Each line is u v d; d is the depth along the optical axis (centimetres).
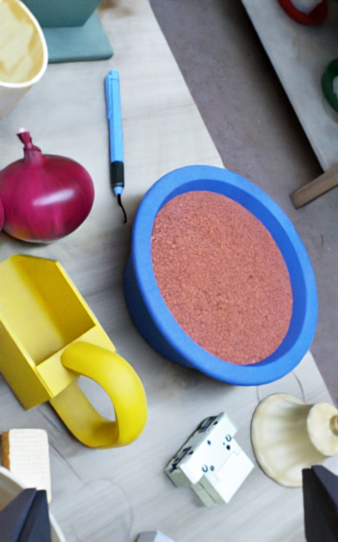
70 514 50.3
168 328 51.4
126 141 65.8
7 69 52.1
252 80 219.6
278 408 62.6
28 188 50.5
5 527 12.5
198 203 59.3
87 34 66.1
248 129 210.2
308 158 221.8
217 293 56.3
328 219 216.8
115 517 52.2
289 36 210.9
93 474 52.4
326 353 195.5
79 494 51.2
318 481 13.8
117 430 47.3
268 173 208.3
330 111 209.3
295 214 208.8
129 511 53.0
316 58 215.0
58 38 63.9
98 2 63.1
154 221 56.0
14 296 53.5
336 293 206.7
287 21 213.1
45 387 46.9
